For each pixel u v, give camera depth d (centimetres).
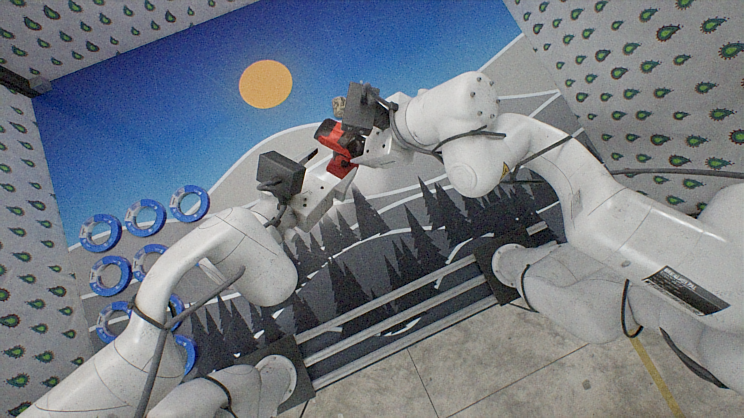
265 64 104.1
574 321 48.5
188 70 104.0
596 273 51.4
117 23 96.0
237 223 34.4
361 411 164.1
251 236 35.3
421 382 166.5
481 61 103.3
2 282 73.0
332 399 165.4
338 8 108.0
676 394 163.8
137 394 29.2
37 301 78.5
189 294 89.8
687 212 78.6
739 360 30.2
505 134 37.4
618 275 48.7
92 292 90.3
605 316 45.7
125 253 92.4
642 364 166.9
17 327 72.1
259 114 100.6
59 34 91.9
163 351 30.2
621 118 84.8
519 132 38.9
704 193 73.1
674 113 72.0
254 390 56.2
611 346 168.8
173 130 99.9
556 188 40.5
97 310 89.3
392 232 92.6
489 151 35.6
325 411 164.3
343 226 93.1
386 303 88.7
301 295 89.4
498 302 86.1
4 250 76.3
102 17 92.5
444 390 165.6
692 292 27.1
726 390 163.9
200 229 34.3
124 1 91.0
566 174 38.1
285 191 44.3
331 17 107.3
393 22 106.7
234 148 98.4
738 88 59.8
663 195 82.7
